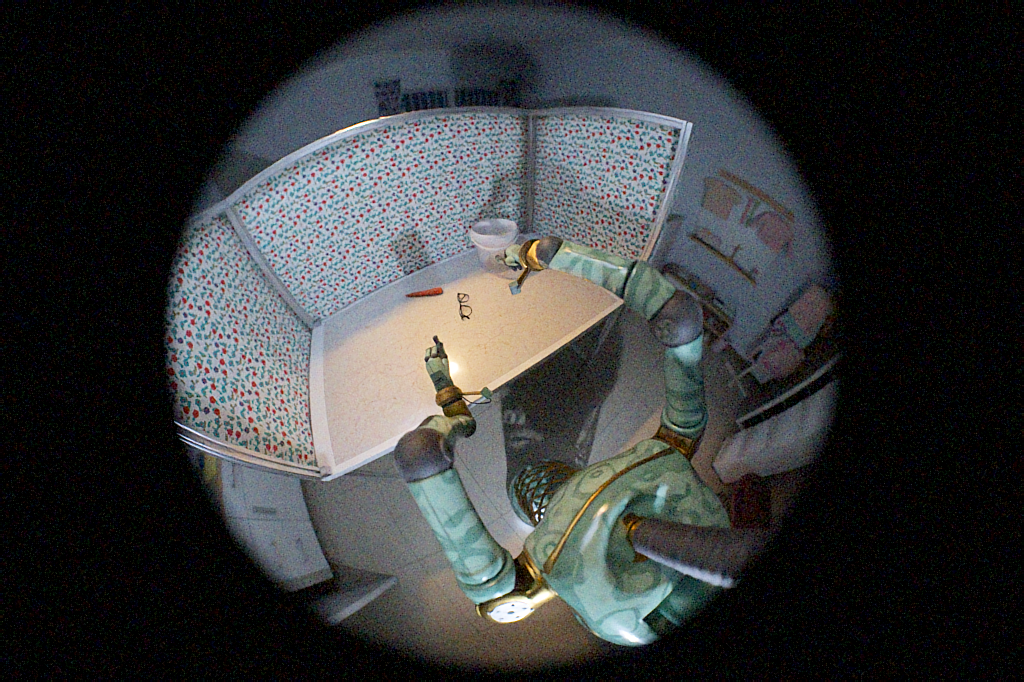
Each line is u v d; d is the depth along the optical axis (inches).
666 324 7.13
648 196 19.30
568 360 57.93
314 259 22.58
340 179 17.89
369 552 24.89
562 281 32.61
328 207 19.35
